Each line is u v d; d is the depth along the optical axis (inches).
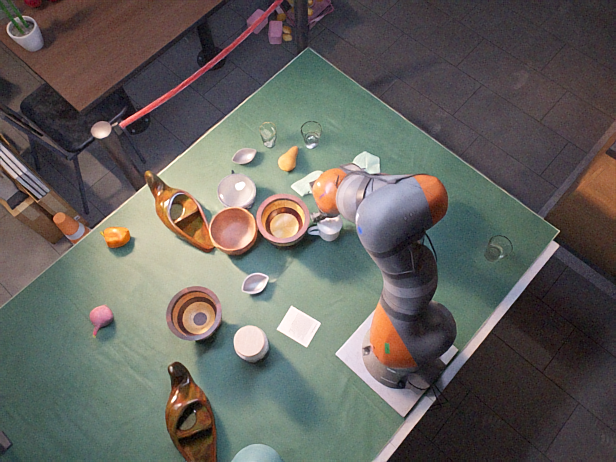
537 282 103.35
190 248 74.06
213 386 66.72
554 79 122.27
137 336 69.31
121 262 73.36
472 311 70.11
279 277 72.25
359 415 65.17
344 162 79.21
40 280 72.48
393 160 79.25
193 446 63.80
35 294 71.71
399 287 47.34
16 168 87.23
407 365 52.69
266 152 80.04
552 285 103.08
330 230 69.95
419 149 79.94
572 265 104.64
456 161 79.05
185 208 73.90
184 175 78.64
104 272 72.82
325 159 79.45
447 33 128.00
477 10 130.69
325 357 67.96
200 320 68.12
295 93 84.25
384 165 78.93
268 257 73.41
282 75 85.67
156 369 67.63
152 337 69.23
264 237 74.59
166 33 90.49
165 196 73.42
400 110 119.48
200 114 119.66
